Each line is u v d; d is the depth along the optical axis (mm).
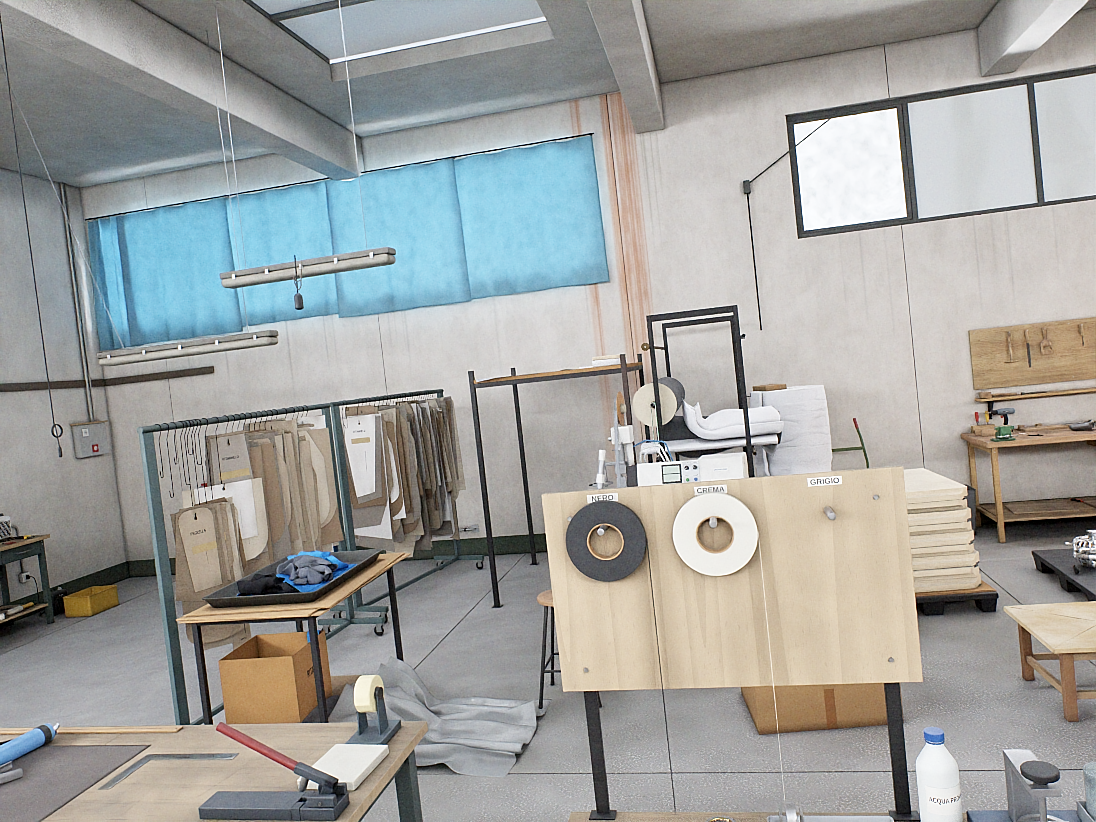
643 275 8332
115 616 7914
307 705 4201
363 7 6272
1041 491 7692
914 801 3329
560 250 8366
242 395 9321
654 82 7066
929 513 5574
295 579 4432
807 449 7110
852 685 4015
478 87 7734
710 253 8185
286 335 9169
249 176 9153
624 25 5566
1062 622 4088
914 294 7822
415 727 2404
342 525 6430
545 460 8647
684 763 3853
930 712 4091
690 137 8161
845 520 1757
